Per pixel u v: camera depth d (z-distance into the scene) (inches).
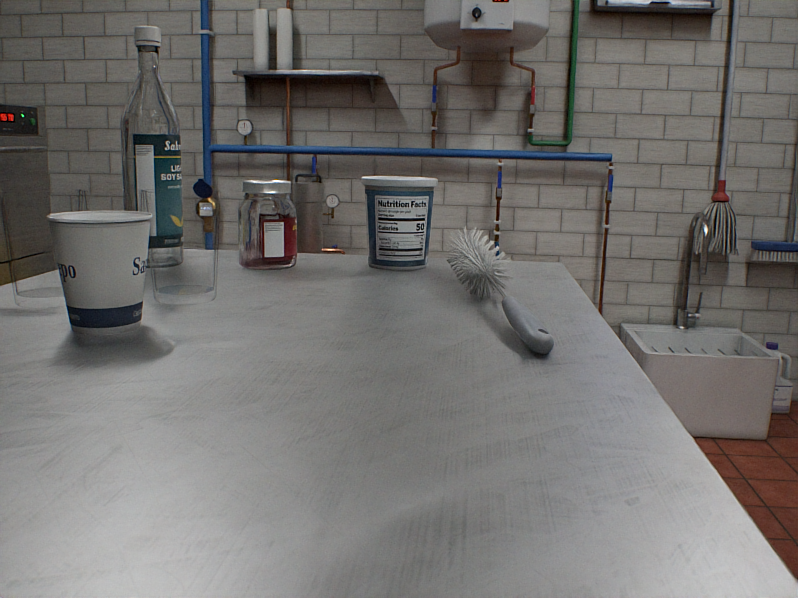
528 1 99.98
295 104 123.50
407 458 14.11
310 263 37.68
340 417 16.19
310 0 119.93
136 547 10.67
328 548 10.83
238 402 16.97
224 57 123.13
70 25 124.64
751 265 121.07
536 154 118.17
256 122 124.74
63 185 130.37
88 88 126.48
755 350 111.71
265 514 11.79
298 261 38.26
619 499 12.56
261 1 120.73
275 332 23.49
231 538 11.02
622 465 13.96
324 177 125.41
